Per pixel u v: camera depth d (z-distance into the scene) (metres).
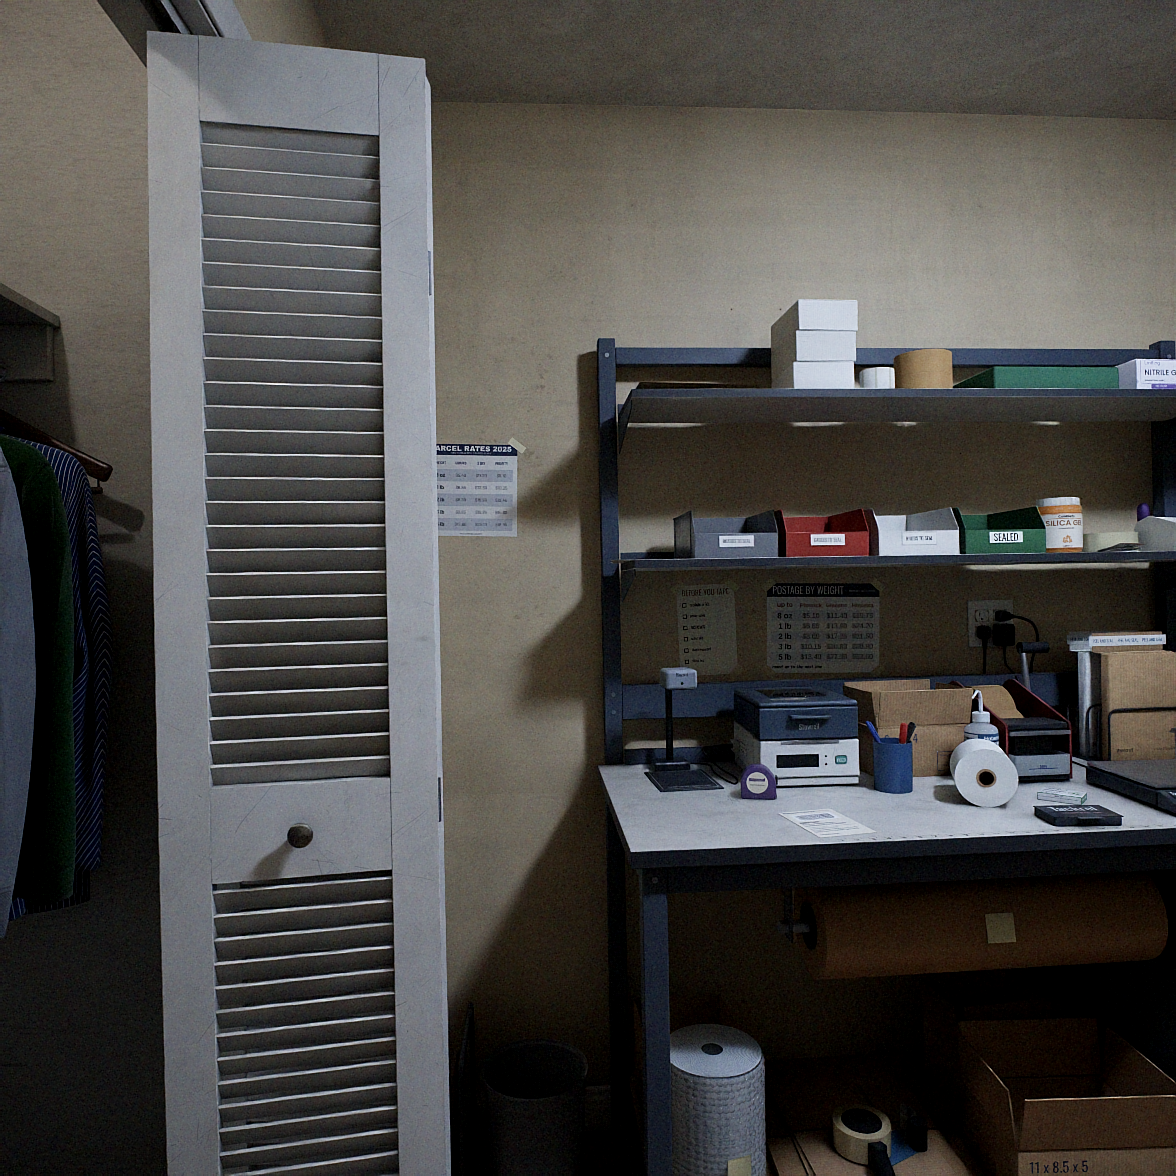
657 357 1.921
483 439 1.955
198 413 1.044
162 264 1.036
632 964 1.974
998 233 2.041
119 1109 1.393
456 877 1.947
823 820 1.414
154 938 1.398
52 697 1.116
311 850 1.069
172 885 1.034
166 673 1.035
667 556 1.905
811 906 1.466
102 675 1.228
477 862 1.950
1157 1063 1.525
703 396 1.659
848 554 1.688
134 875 1.396
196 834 1.040
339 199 1.097
